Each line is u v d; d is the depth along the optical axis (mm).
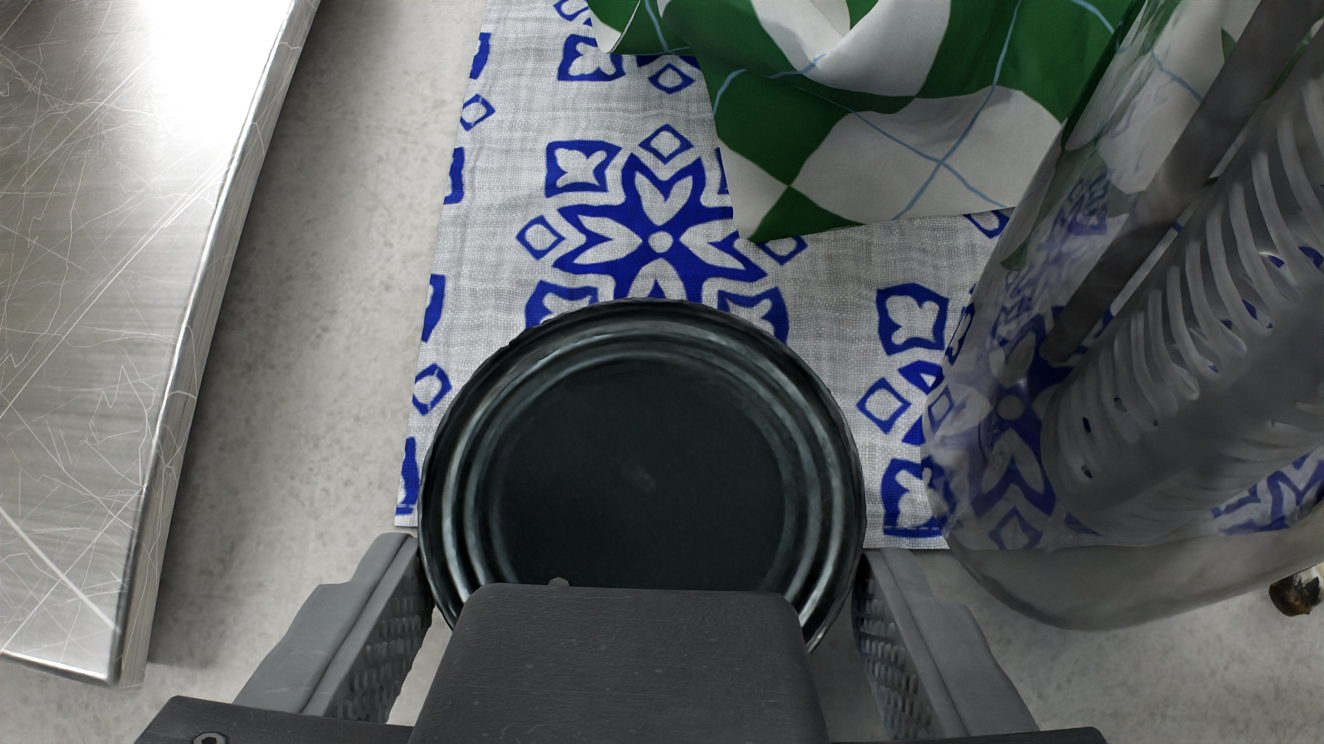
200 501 215
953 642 140
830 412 180
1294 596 175
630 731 64
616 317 192
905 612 152
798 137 235
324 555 208
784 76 197
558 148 249
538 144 250
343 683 128
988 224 232
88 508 179
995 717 119
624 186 242
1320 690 177
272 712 97
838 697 189
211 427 222
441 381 223
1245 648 184
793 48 185
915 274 227
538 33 267
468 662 73
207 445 221
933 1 177
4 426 188
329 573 206
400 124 257
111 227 209
